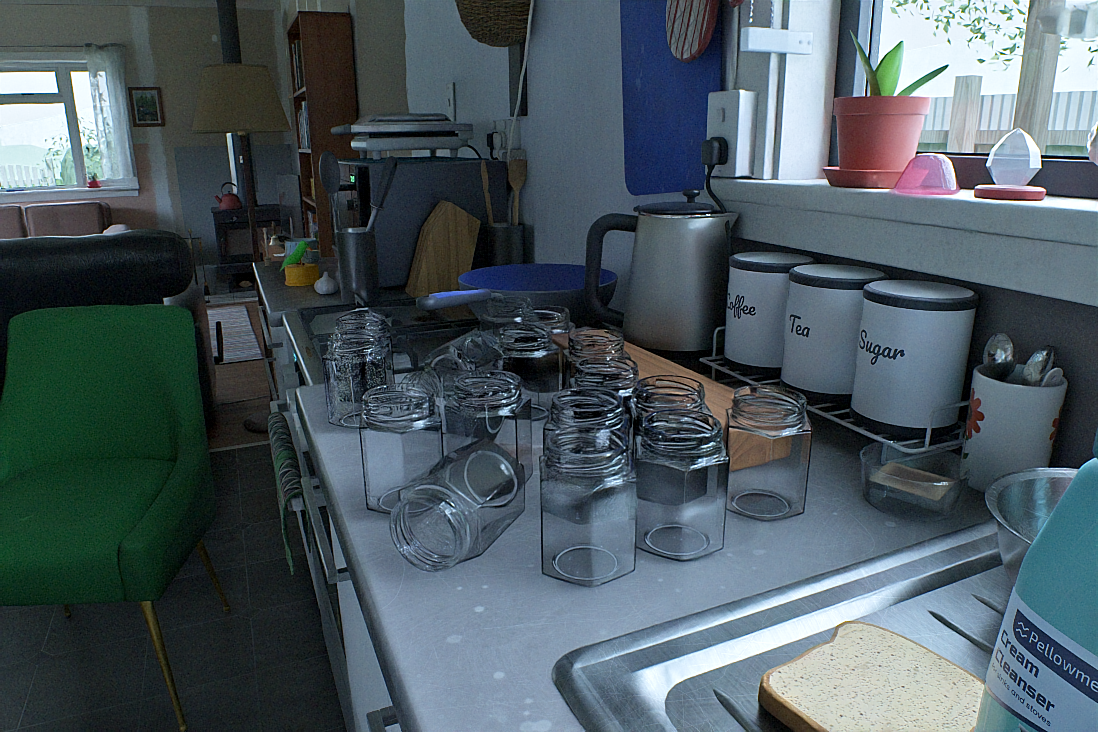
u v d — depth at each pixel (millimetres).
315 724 1640
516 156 1802
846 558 565
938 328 681
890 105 793
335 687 1755
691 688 437
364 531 612
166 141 6569
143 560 1478
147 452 1874
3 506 1588
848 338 789
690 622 485
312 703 1703
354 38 3591
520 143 1811
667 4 1075
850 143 835
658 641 469
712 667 454
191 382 1837
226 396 3806
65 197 6351
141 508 1620
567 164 1587
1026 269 653
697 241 979
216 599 2098
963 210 693
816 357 805
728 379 980
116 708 1676
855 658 437
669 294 994
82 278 2776
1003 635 323
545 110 1654
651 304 1009
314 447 793
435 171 1728
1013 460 637
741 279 898
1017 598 314
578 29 1461
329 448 779
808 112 986
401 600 519
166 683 1584
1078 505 279
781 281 873
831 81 988
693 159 1141
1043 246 636
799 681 417
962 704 397
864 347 734
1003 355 655
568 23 1497
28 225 5993
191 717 1655
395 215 1718
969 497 657
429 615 502
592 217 1512
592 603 514
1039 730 299
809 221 897
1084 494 276
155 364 1834
